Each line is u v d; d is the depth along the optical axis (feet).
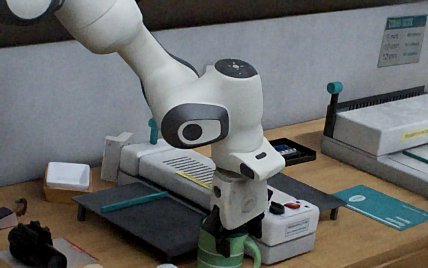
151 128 7.857
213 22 8.770
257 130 6.093
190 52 8.611
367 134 8.833
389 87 10.770
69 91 7.846
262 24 9.121
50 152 7.897
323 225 7.768
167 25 8.414
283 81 9.555
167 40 8.389
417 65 11.007
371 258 7.387
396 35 10.572
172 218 7.167
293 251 7.127
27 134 7.693
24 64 7.483
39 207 7.429
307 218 7.112
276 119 9.651
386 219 8.000
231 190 6.216
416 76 11.057
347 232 7.706
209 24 8.692
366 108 9.250
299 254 7.259
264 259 6.980
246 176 6.080
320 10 9.703
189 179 7.382
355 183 8.638
